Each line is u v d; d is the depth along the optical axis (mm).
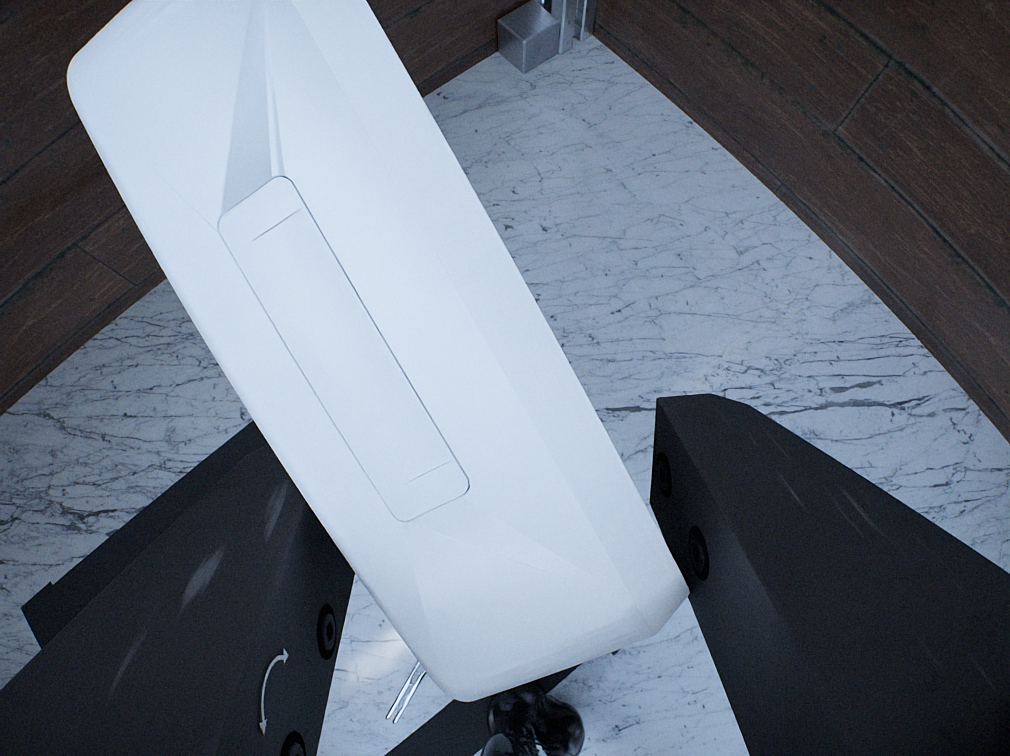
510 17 417
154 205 67
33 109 242
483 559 75
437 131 66
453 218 67
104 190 309
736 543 65
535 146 425
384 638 334
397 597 77
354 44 63
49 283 329
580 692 323
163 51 62
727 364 374
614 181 415
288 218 67
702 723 315
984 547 335
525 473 71
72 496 361
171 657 56
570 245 401
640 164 418
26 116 242
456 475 72
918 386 366
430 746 316
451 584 76
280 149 64
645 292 390
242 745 50
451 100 439
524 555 74
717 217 405
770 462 77
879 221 342
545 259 399
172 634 58
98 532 354
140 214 67
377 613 338
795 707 51
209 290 69
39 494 362
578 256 398
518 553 74
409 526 74
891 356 373
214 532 74
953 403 362
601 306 388
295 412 72
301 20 61
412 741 317
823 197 370
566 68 445
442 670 80
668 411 91
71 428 375
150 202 67
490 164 421
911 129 281
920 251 328
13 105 233
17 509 359
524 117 432
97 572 347
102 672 54
